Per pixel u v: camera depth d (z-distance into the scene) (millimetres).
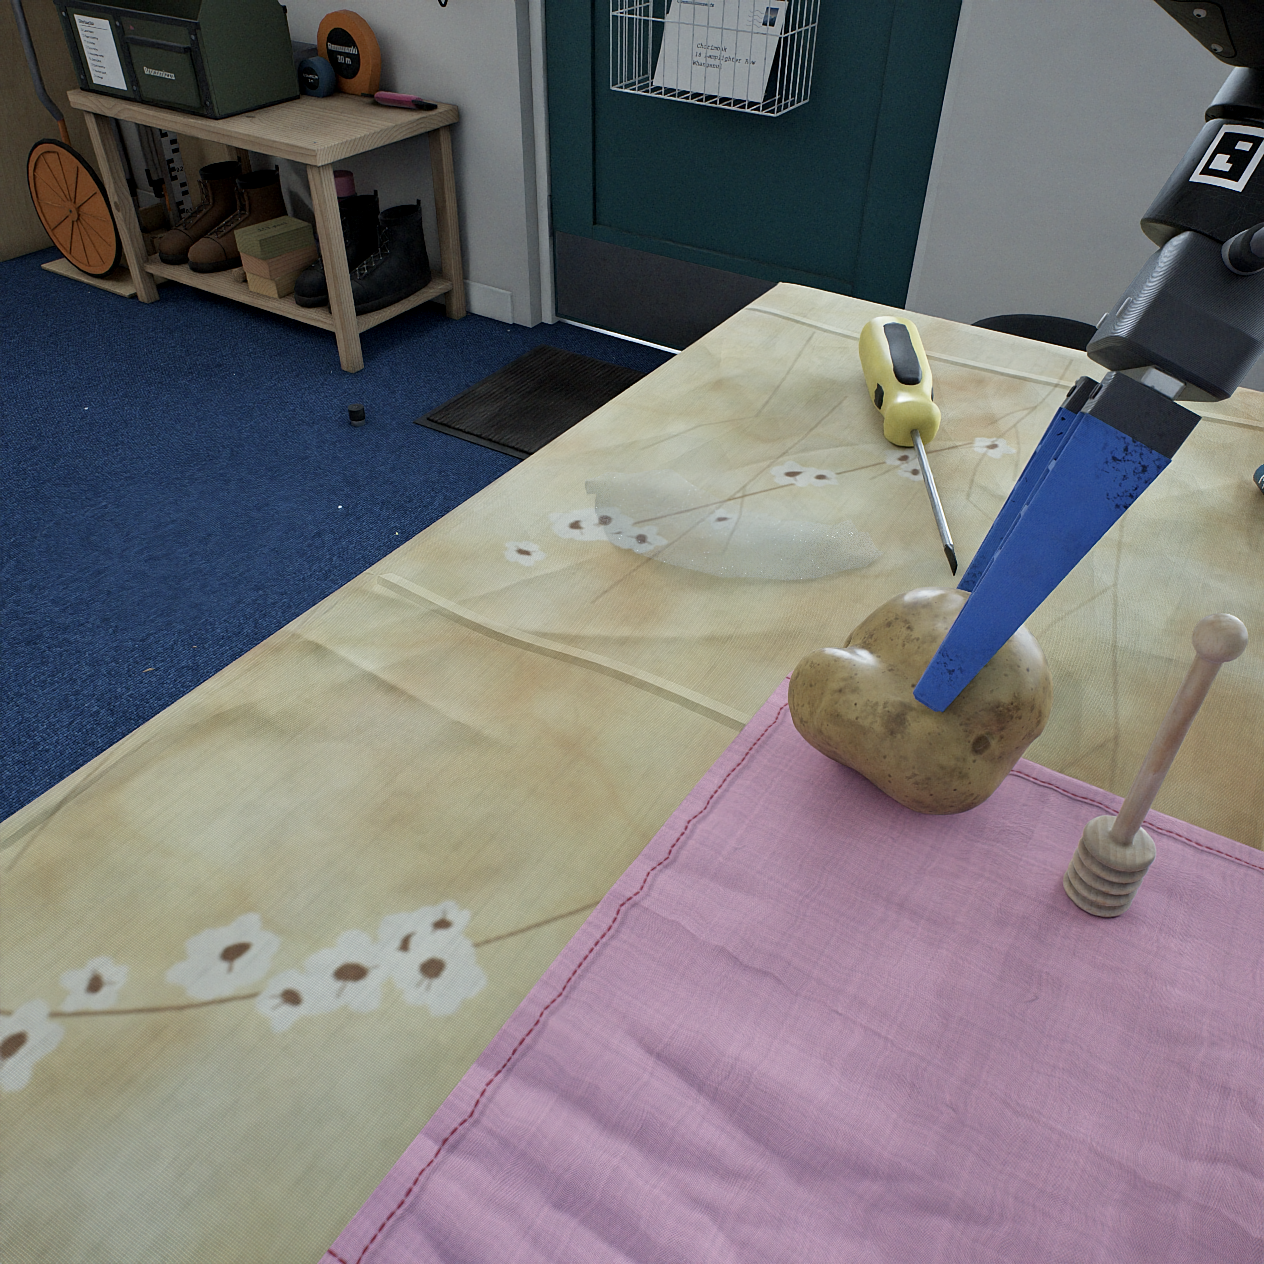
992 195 1789
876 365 574
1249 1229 257
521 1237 253
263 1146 269
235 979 306
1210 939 321
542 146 2261
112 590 1675
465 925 321
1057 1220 258
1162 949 318
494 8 2106
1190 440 564
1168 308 266
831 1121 275
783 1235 254
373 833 348
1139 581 465
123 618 1621
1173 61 1560
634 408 578
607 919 322
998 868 340
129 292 2589
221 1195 260
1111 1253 252
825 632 434
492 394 2201
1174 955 316
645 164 2176
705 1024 296
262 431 2083
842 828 352
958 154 1784
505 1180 263
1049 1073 287
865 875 337
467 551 471
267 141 2038
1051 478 281
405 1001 301
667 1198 260
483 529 484
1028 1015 300
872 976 309
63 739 1419
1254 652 428
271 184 2513
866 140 1913
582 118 2185
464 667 413
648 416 572
